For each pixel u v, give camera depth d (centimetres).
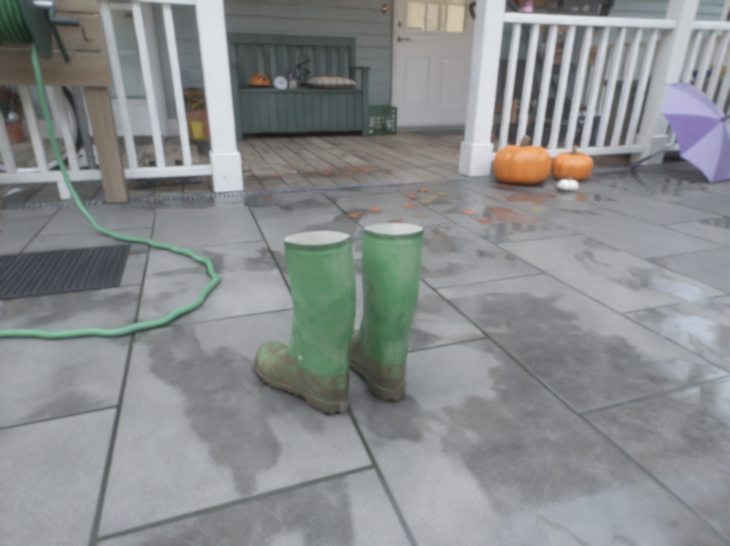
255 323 124.0
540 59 327.3
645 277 155.8
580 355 111.8
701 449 84.4
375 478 77.1
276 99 452.7
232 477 77.0
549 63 302.4
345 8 488.6
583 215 224.1
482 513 71.3
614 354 112.4
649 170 332.1
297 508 71.7
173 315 124.5
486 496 74.1
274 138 476.8
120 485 75.5
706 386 101.5
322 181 288.6
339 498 73.4
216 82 240.4
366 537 67.4
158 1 223.2
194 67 463.0
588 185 285.7
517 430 87.9
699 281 153.5
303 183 282.5
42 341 114.9
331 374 87.2
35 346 112.8
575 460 81.3
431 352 112.0
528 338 118.6
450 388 99.3
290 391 95.7
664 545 67.2
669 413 93.1
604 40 309.5
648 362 109.5
